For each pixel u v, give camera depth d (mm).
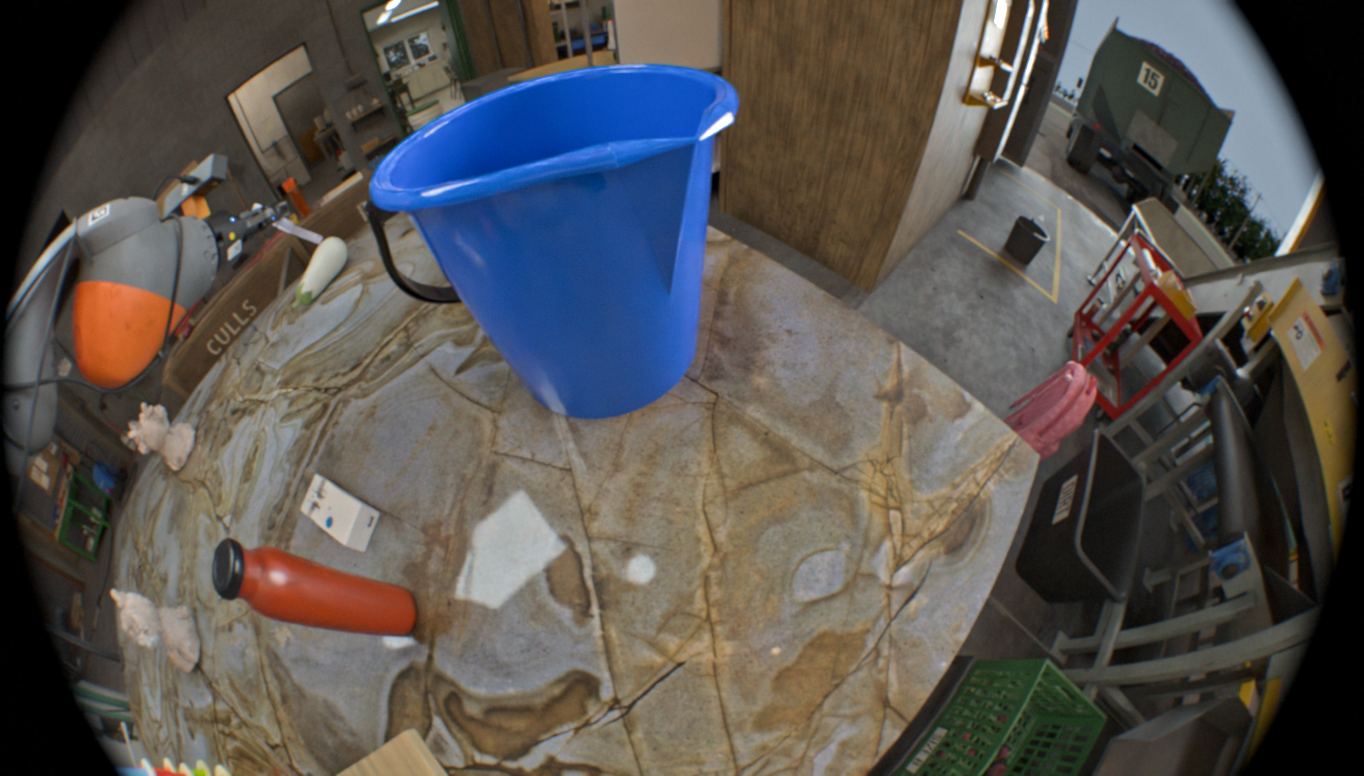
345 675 221
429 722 212
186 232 133
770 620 272
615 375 319
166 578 200
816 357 412
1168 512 905
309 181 4475
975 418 360
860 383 392
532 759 205
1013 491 309
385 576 286
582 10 1085
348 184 1371
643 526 320
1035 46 1153
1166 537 838
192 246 144
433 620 268
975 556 280
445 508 329
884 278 1795
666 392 392
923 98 942
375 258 594
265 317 549
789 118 1425
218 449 360
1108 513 860
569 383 318
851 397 383
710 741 218
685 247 257
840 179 1466
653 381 356
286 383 431
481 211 167
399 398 403
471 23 2460
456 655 252
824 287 1785
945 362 1519
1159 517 912
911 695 221
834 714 222
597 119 322
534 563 302
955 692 673
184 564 231
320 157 5157
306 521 310
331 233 1376
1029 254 1886
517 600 284
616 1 941
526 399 395
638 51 1170
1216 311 488
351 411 395
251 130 2808
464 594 284
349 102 2241
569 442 366
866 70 1017
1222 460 284
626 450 360
